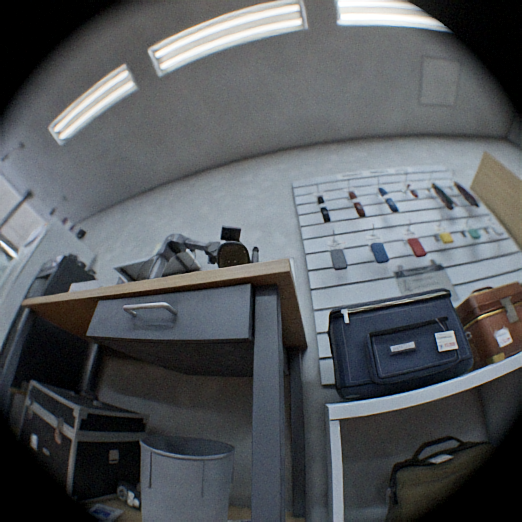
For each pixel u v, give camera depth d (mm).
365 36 949
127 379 845
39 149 1485
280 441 218
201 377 787
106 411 451
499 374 225
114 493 337
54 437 325
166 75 1227
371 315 486
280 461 201
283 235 1150
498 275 632
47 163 1652
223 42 1112
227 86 1354
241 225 1296
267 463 201
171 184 2055
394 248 884
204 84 1327
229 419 661
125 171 1933
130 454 462
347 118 1537
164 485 259
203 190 1735
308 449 539
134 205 2043
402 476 278
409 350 378
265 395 259
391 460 438
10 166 1519
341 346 472
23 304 575
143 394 784
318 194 1153
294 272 978
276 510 159
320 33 987
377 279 830
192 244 824
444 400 488
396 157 1373
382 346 406
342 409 302
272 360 288
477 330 393
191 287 384
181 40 1062
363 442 505
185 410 711
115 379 857
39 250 1051
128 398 782
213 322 330
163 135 1665
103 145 1647
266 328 321
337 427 289
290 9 867
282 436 232
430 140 1452
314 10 846
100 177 1947
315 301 843
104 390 828
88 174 1888
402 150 1422
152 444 397
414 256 828
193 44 1089
